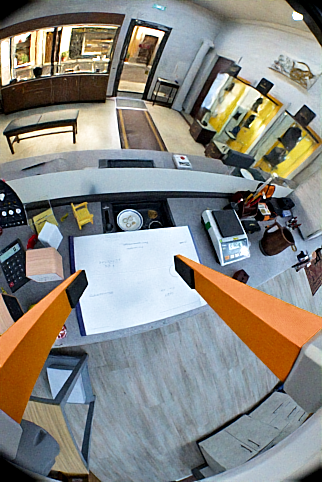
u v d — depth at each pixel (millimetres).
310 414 519
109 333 437
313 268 2760
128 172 559
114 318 459
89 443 313
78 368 705
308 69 821
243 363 1435
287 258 890
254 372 1408
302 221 1047
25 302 372
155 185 675
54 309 51
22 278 388
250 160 785
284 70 1144
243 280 629
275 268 806
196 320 1526
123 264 545
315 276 2677
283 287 2149
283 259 868
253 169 1245
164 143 2662
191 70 2641
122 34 1539
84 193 578
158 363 1224
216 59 2261
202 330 1496
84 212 545
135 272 548
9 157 1513
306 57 719
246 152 2419
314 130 1243
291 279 2302
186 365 1282
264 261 794
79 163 672
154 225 726
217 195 843
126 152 803
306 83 975
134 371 1125
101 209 613
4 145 1545
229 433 790
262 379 1381
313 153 1378
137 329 472
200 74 2816
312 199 932
